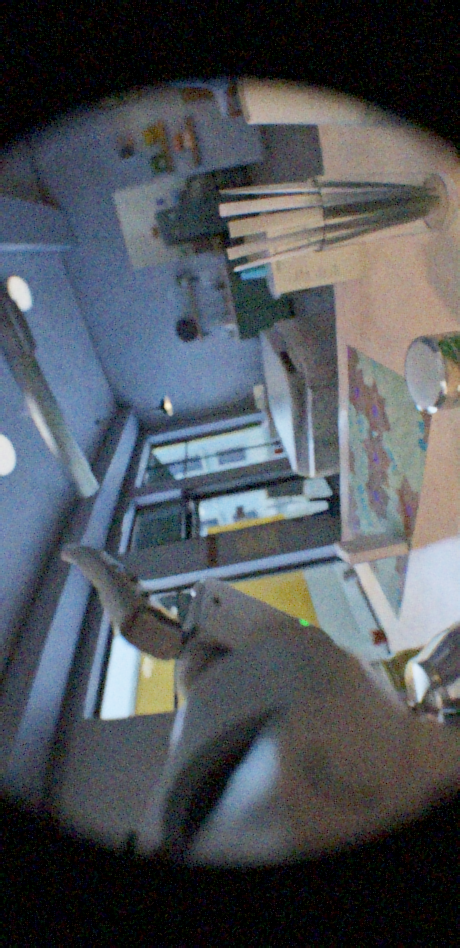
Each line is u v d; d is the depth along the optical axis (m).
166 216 5.788
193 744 0.073
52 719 2.193
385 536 0.657
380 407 0.598
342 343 0.714
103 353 5.502
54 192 4.193
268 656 0.093
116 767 2.026
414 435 0.500
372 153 0.397
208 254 4.843
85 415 4.594
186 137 3.952
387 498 0.653
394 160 0.358
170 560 3.506
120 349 5.492
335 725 0.050
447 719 0.202
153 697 4.927
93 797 1.875
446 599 0.492
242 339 5.176
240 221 0.284
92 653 2.779
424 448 0.479
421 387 0.293
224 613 0.149
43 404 2.649
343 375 0.753
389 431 0.583
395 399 0.536
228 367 5.798
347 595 5.564
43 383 2.617
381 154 0.378
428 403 0.314
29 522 2.932
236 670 0.092
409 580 0.621
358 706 0.061
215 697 0.085
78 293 4.972
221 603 0.160
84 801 1.855
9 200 2.888
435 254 0.350
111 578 0.154
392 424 0.566
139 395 5.942
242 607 0.169
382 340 0.534
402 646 0.711
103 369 5.644
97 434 4.874
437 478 0.462
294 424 1.672
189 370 5.774
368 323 0.568
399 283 0.441
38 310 3.775
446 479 0.440
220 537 3.639
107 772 2.004
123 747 2.130
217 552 3.471
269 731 0.090
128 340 5.426
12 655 2.319
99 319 5.210
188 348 5.575
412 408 0.489
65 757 2.108
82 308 5.096
